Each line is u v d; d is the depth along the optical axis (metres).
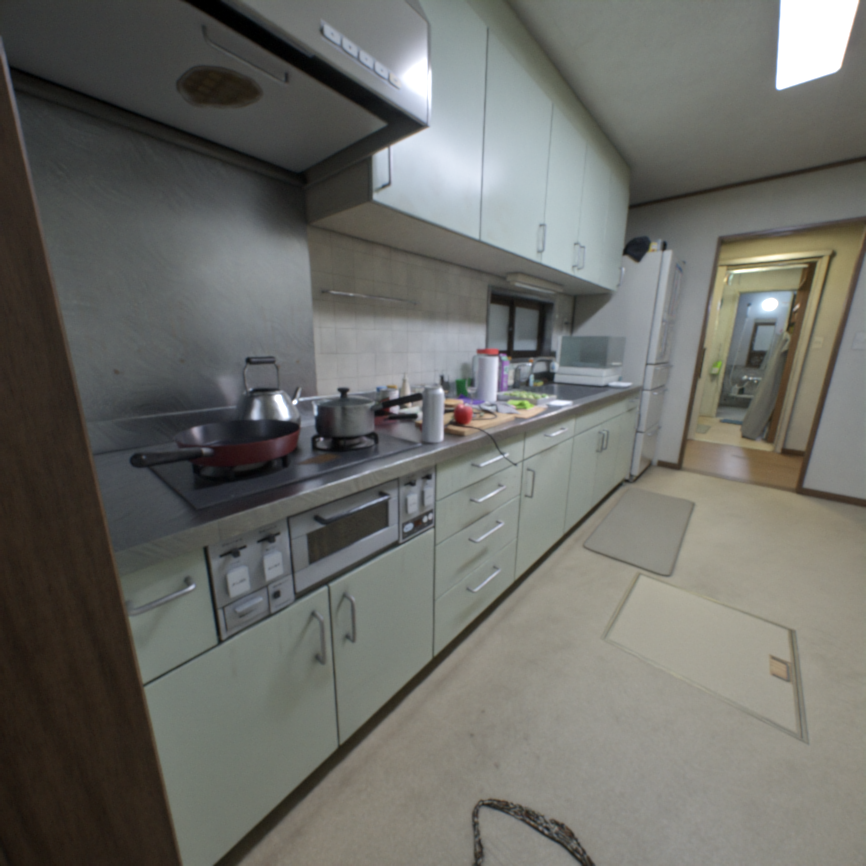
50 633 0.261
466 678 1.285
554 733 1.108
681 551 2.096
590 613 1.603
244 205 1.138
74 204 0.869
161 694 0.616
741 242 3.993
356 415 0.990
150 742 0.322
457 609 1.305
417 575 1.095
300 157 1.089
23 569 0.245
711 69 1.694
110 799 0.306
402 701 1.200
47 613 0.258
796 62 1.539
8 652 0.246
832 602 1.694
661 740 1.092
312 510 0.778
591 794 0.959
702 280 3.114
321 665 0.870
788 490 3.002
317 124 0.920
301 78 0.759
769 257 3.830
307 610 0.813
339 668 0.916
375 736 1.092
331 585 0.853
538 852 0.848
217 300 1.126
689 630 1.516
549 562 1.973
